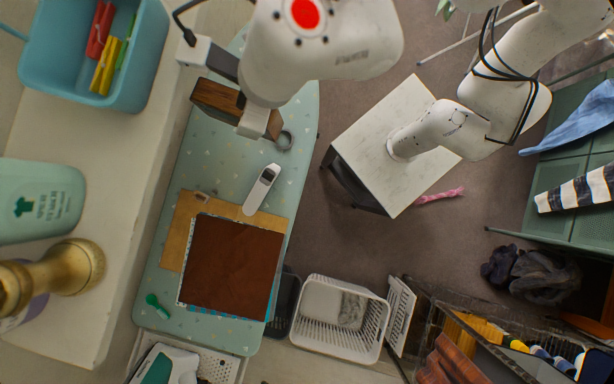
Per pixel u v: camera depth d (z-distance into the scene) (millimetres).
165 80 326
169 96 325
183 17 328
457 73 1553
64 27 291
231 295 659
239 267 658
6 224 239
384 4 227
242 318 659
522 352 880
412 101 876
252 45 224
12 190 239
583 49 1440
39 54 275
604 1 302
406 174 868
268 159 674
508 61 440
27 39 262
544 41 396
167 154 684
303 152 675
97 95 322
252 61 241
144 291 664
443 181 1533
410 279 1415
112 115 325
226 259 659
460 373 844
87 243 301
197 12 329
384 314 1296
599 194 989
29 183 254
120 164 323
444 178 1534
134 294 710
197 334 661
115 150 323
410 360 1440
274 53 205
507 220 1526
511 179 1534
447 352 932
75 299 318
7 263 229
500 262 1377
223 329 661
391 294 1406
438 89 1550
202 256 659
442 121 564
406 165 869
